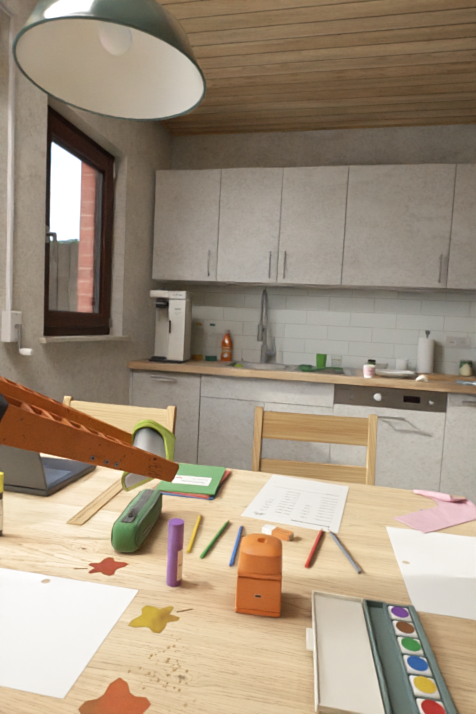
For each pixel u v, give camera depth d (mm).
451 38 2069
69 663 545
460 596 727
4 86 1669
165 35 728
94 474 1210
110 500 1042
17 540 836
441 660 582
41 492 1041
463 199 2607
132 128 2677
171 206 2982
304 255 2819
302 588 728
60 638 586
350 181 2733
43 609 643
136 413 1571
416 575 784
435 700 504
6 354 1771
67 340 2108
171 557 709
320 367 2990
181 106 969
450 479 2485
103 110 998
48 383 2045
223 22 2036
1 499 842
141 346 3005
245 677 538
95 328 2567
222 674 541
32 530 878
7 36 1668
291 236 2829
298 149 3107
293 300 3171
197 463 2794
